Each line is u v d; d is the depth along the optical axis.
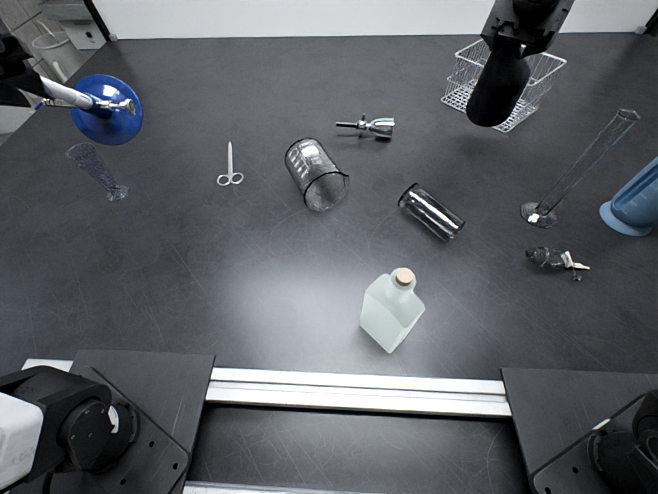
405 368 0.430
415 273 0.516
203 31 1.058
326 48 0.998
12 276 0.538
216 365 0.441
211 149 0.721
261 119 0.784
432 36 1.023
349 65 0.929
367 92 0.840
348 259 0.536
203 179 0.663
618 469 0.291
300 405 0.375
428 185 0.631
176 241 0.570
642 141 0.688
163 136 0.756
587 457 0.322
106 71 0.957
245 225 0.587
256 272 0.527
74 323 0.484
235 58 0.979
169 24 1.045
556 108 0.770
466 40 0.999
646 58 0.896
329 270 0.524
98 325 0.481
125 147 0.736
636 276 0.499
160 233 0.582
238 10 1.000
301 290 0.504
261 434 0.391
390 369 0.430
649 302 0.474
